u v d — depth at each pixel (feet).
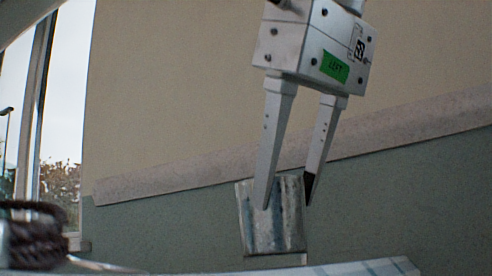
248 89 2.523
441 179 1.815
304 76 1.056
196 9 2.943
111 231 2.862
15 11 5.511
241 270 2.250
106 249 2.850
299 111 2.303
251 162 2.321
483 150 1.737
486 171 1.708
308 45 1.033
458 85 1.868
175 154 2.706
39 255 0.340
